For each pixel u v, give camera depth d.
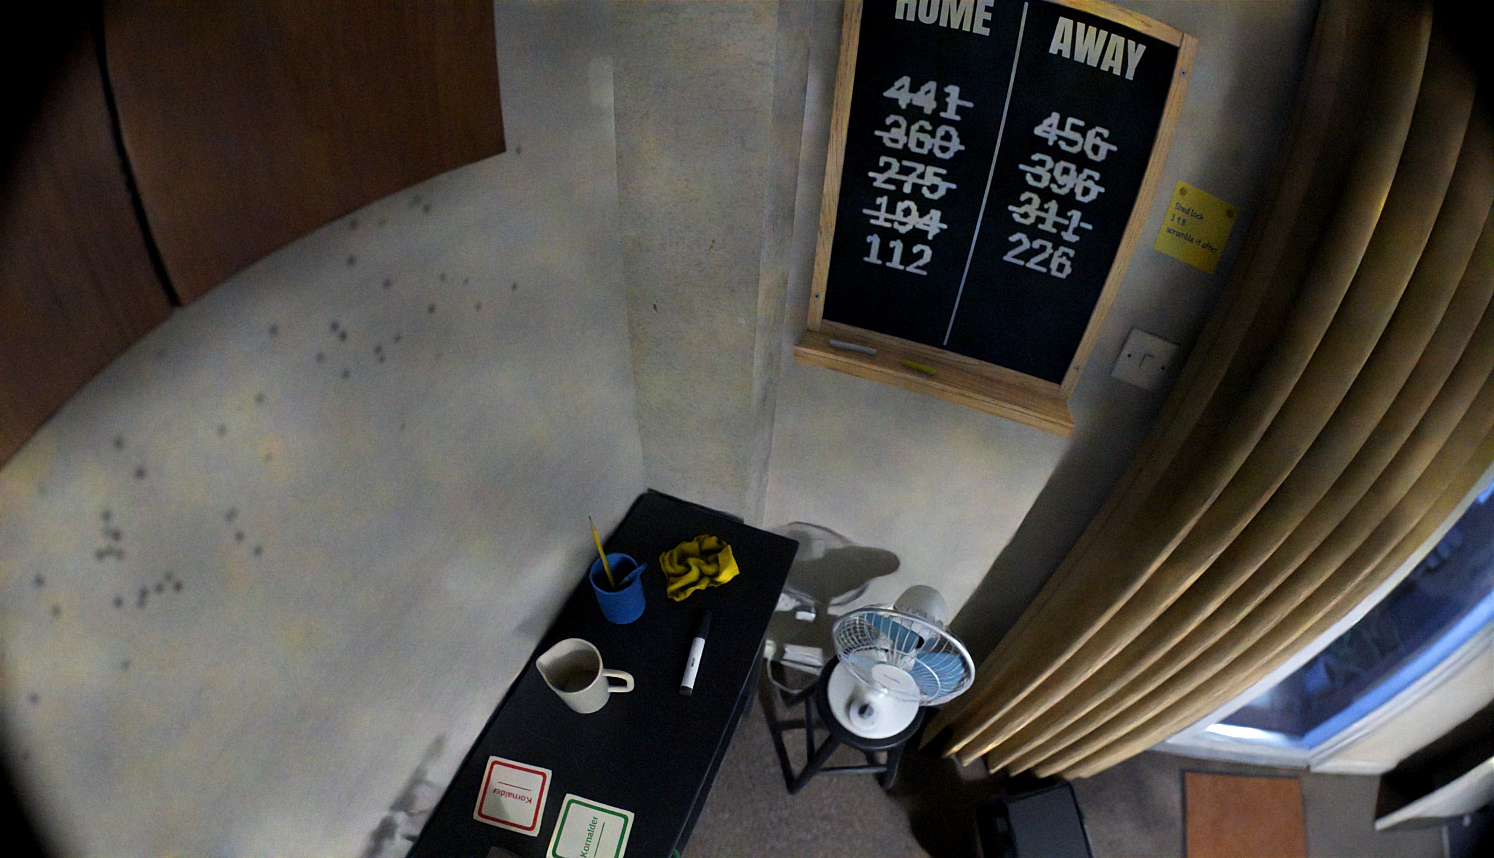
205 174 0.126
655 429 0.852
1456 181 0.158
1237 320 0.433
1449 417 0.274
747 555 0.851
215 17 0.089
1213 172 0.418
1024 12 0.393
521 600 0.642
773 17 0.399
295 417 0.279
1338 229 0.284
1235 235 0.449
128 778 0.132
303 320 0.265
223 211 0.144
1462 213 0.163
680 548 0.834
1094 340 0.613
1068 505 0.823
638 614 0.741
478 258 0.416
